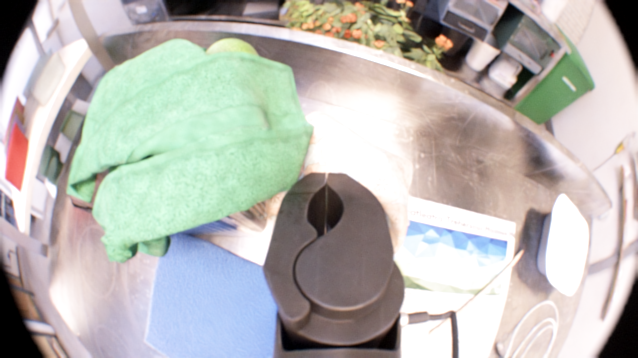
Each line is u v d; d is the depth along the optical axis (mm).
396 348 87
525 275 250
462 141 297
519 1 630
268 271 102
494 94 1301
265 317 231
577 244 207
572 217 223
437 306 240
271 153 153
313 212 161
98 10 998
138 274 234
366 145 223
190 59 153
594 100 724
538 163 258
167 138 124
